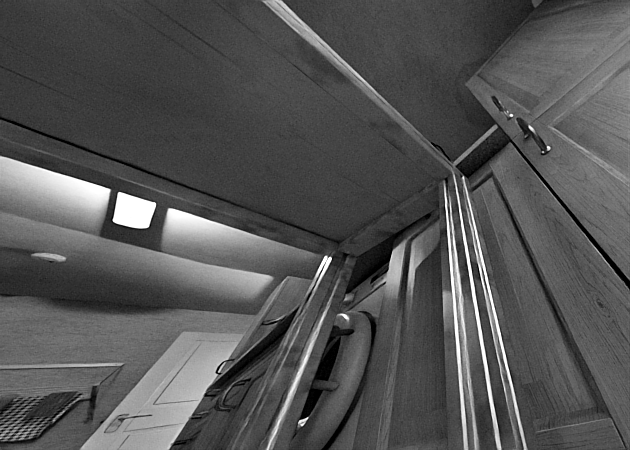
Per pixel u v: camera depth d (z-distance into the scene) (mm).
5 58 199
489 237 333
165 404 1821
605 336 170
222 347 2230
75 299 1866
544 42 634
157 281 1902
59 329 1748
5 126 225
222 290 2173
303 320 334
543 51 600
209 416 1024
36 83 214
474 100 1316
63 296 1814
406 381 290
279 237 391
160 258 1723
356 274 700
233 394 939
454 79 1212
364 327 488
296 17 218
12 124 229
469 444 125
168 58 219
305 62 224
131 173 278
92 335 1832
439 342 287
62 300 1829
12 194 1196
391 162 353
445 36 1067
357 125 301
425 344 303
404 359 318
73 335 1774
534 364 195
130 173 278
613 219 215
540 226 274
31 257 1468
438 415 235
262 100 260
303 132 294
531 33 778
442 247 251
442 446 213
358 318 514
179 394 1892
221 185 325
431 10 990
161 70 224
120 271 1739
